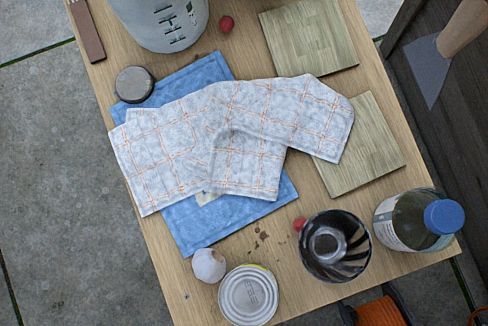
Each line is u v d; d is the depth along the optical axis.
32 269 1.532
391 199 0.717
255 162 0.803
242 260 0.802
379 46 1.555
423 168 0.810
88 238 1.538
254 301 0.697
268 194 0.797
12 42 1.621
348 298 1.491
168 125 0.813
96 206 1.548
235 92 0.814
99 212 1.546
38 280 1.528
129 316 1.506
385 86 0.828
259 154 0.801
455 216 0.570
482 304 1.471
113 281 1.520
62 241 1.539
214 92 0.805
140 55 0.848
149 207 0.810
